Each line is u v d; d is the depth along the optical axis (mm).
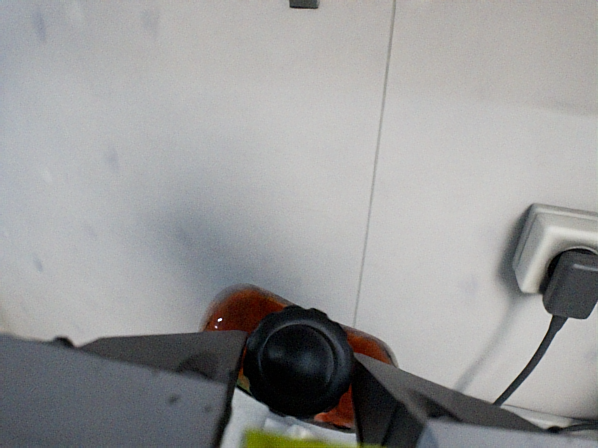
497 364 397
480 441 60
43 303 638
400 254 368
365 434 97
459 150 304
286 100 329
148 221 453
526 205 307
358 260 387
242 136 359
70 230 511
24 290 639
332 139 333
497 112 281
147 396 56
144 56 349
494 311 366
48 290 610
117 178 435
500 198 312
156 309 535
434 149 310
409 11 267
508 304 358
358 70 298
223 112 353
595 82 249
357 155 333
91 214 481
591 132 265
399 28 274
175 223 441
